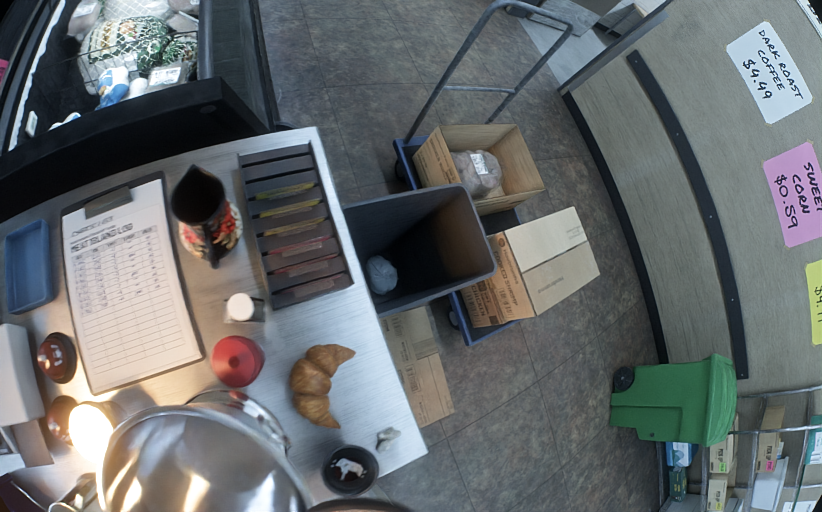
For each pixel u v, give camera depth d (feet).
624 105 6.606
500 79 7.191
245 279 1.568
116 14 2.149
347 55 5.630
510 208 5.175
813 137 2.626
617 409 6.014
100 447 0.849
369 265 4.604
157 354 1.280
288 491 1.073
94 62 1.957
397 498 4.107
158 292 1.351
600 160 7.746
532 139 7.019
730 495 4.392
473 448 4.749
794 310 3.690
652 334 7.388
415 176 4.721
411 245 4.412
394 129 5.592
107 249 1.264
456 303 4.502
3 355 0.686
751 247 4.611
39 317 0.998
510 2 2.600
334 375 1.629
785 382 3.821
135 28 2.122
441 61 6.553
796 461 3.017
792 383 3.627
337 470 1.451
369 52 5.852
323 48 5.465
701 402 4.167
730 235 5.056
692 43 4.418
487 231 4.986
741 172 4.479
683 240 6.203
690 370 4.651
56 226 1.139
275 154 1.678
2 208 1.029
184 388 1.311
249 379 0.976
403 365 4.642
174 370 1.305
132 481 0.696
